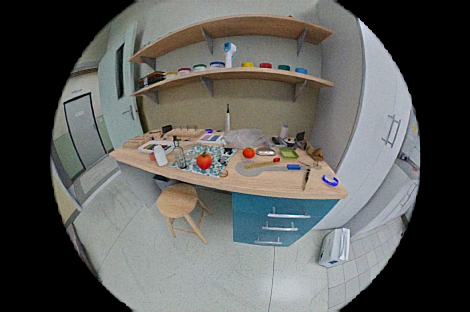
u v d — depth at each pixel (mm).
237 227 532
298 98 624
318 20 240
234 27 367
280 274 486
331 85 360
